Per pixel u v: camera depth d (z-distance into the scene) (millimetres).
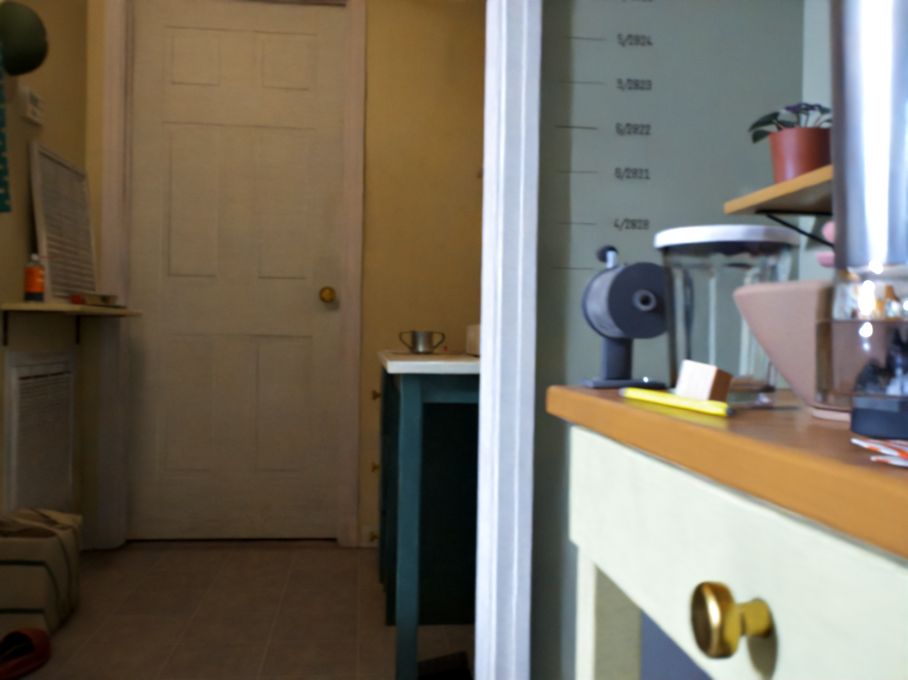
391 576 2326
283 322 3255
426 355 2171
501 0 1331
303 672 1999
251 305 3242
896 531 246
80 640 2180
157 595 2563
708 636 330
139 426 3201
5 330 2409
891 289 308
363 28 3177
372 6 3197
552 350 1343
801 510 300
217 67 3224
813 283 394
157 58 3199
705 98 1366
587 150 1347
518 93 1321
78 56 2996
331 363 3274
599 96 1348
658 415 451
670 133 1361
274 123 3246
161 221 3212
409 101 3214
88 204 3031
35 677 1943
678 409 481
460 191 3236
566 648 1349
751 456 338
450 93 3230
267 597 2562
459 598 2346
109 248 3091
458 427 2343
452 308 3236
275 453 3257
